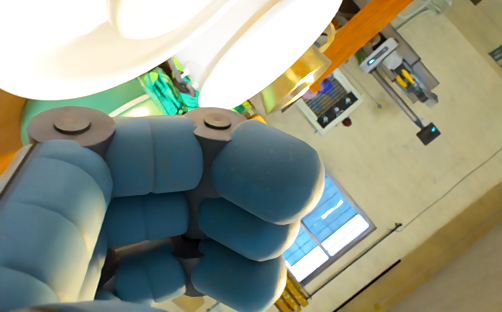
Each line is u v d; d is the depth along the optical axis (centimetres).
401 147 488.0
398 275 489.1
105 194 6.6
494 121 476.5
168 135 7.3
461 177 480.8
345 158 495.2
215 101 27.3
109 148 6.9
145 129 7.2
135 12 10.9
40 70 12.0
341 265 496.3
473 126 479.1
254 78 25.5
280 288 9.0
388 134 489.6
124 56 15.0
